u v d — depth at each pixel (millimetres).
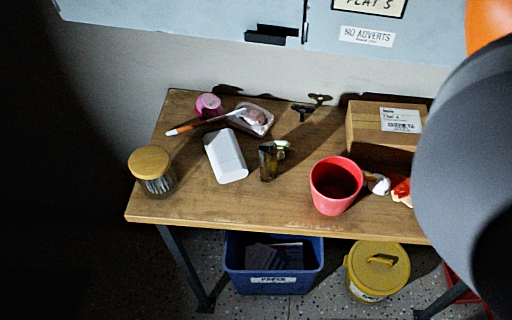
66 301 1426
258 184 876
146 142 1183
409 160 944
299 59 908
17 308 1397
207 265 1573
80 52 906
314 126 984
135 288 1491
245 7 520
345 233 842
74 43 885
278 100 1015
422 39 555
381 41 559
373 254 1473
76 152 1234
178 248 1005
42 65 941
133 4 520
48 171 1329
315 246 1459
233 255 1425
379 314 1559
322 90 987
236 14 529
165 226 896
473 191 181
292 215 847
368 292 1397
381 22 534
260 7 520
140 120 1099
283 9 521
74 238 1560
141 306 1460
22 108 1070
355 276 1416
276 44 542
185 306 1480
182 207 823
